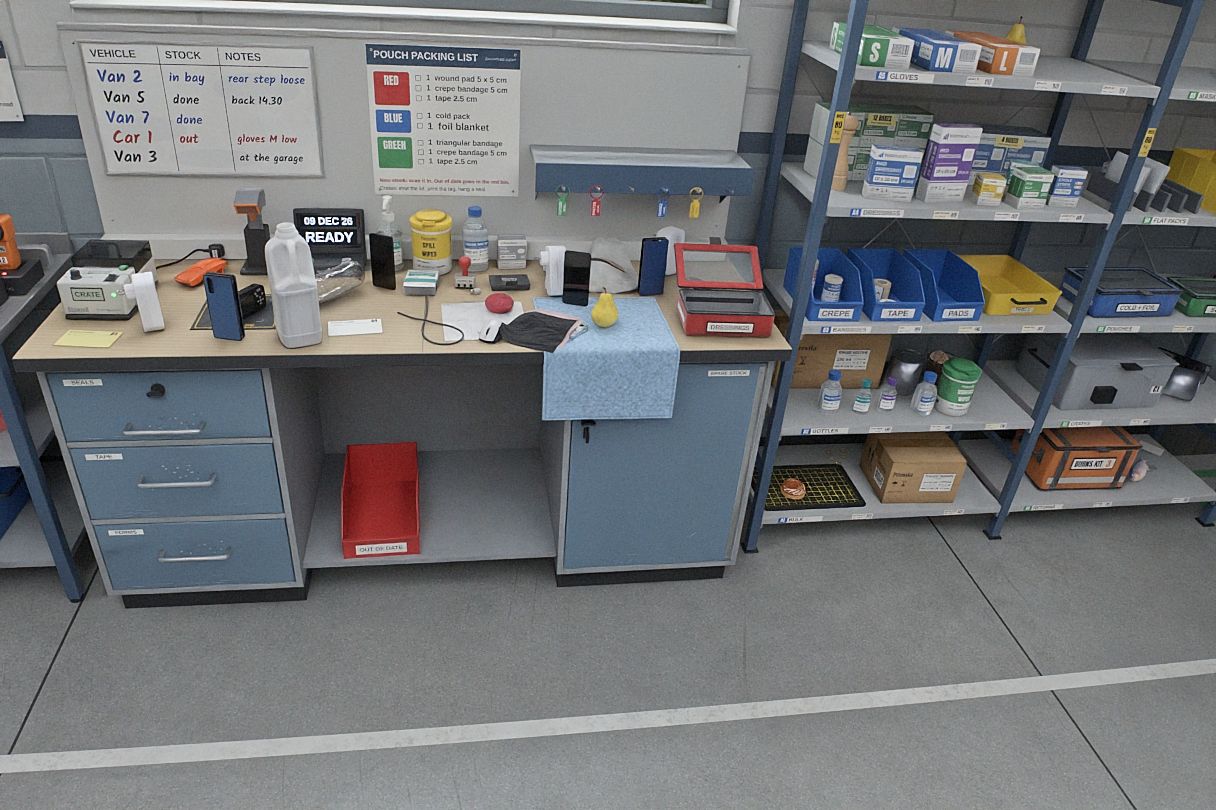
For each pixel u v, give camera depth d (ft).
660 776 6.832
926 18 7.903
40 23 6.842
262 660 7.529
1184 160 8.269
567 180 7.406
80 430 6.694
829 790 6.819
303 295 6.364
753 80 7.970
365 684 7.394
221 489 7.179
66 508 8.246
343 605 8.157
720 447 7.728
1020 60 6.896
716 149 8.148
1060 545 9.660
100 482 6.969
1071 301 8.689
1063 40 8.193
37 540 7.840
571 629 8.106
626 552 8.231
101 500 7.061
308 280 6.385
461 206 8.075
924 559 9.304
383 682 7.427
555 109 7.730
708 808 6.619
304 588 8.094
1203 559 9.607
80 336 6.475
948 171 7.424
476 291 7.561
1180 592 9.104
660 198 7.553
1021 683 7.889
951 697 7.700
